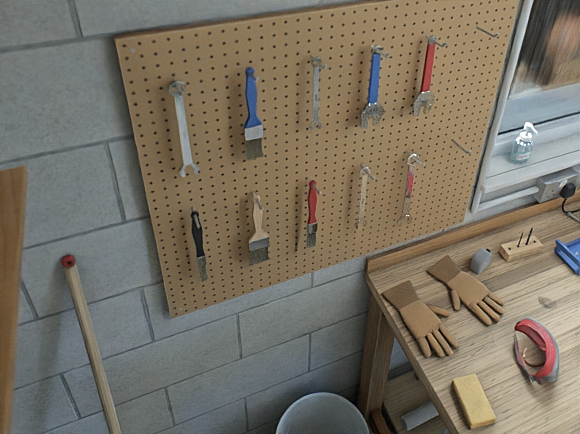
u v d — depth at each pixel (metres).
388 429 1.875
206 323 1.443
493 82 1.372
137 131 1.023
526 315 1.505
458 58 1.275
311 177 1.283
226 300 1.393
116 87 0.981
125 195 1.115
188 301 1.335
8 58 0.878
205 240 1.248
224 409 1.705
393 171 1.395
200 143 1.098
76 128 0.992
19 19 0.853
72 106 0.966
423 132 1.363
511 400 1.304
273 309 1.533
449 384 1.331
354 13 1.085
